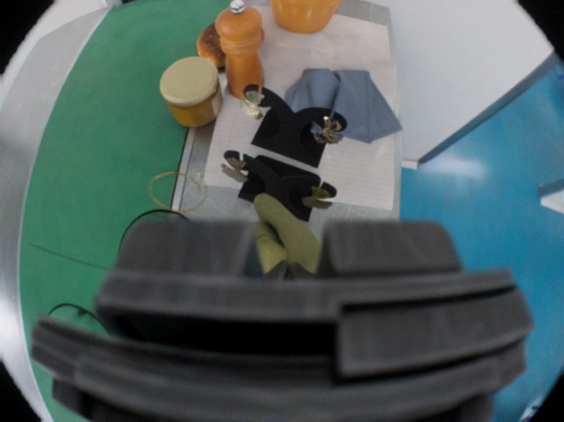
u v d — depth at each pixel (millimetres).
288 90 374
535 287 1149
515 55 397
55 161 355
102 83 376
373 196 369
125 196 353
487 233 1173
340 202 366
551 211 1222
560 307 1139
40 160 353
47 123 363
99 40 391
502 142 1254
